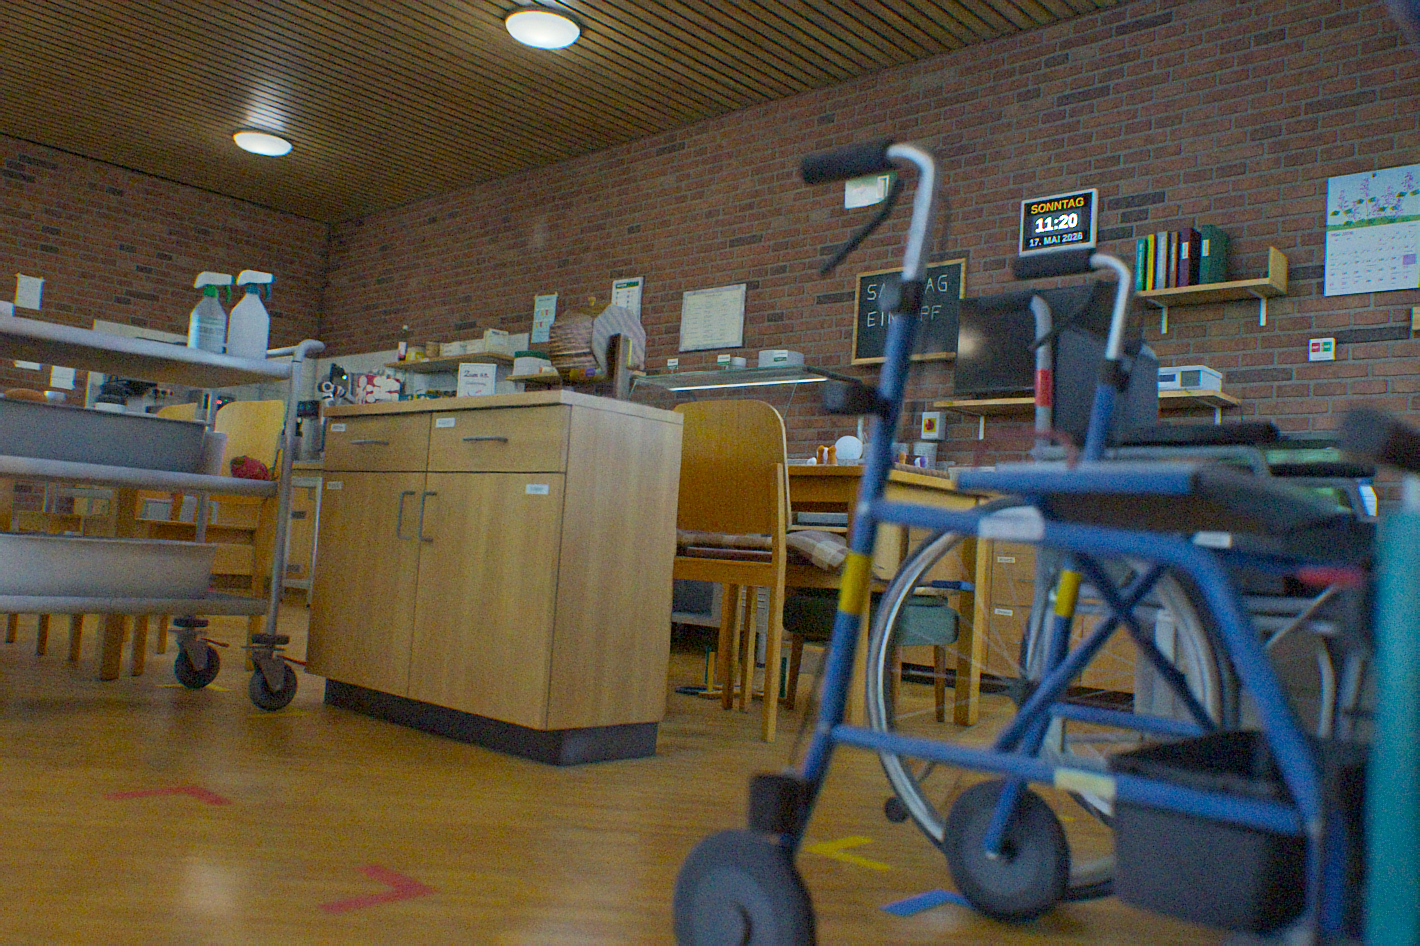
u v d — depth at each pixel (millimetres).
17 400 2576
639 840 1897
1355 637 702
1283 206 4363
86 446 2695
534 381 7131
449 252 8143
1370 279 4129
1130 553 990
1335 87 4280
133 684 3248
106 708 2820
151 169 8191
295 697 3213
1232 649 927
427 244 8347
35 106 7067
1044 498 1063
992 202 5221
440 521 2754
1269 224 4391
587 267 7103
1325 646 1954
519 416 2587
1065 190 4983
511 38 5648
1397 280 4070
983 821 1617
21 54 6269
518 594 2527
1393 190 4109
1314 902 733
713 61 5753
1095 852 2033
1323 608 1525
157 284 8375
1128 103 4823
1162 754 1136
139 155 7904
